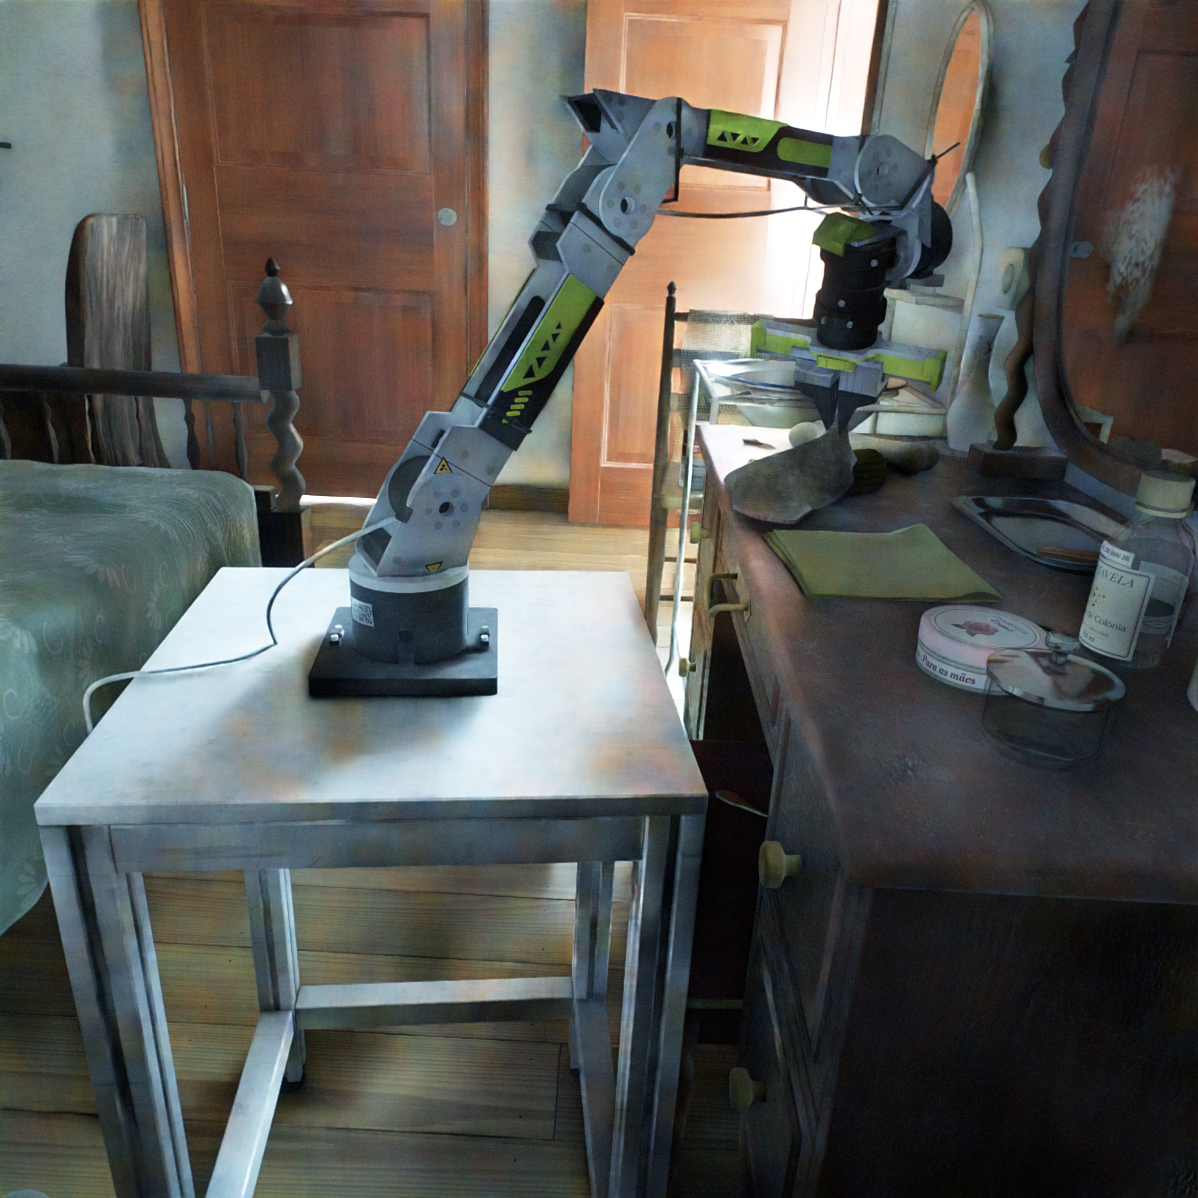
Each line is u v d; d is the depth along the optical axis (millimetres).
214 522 1611
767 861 609
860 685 601
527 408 719
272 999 1121
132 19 3013
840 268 834
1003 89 1471
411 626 723
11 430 2784
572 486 3396
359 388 3438
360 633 740
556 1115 1167
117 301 2854
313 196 3195
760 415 1634
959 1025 501
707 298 3137
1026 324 1106
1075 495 1088
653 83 2913
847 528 922
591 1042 1101
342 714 687
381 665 731
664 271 3111
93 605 1243
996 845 448
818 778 511
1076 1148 533
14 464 1715
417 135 3123
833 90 2923
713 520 1235
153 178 3186
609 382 3264
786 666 627
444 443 701
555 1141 1134
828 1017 540
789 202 3018
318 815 590
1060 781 505
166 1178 694
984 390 1251
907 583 759
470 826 607
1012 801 485
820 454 949
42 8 3007
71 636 1189
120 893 602
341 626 778
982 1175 543
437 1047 1253
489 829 609
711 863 947
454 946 1428
